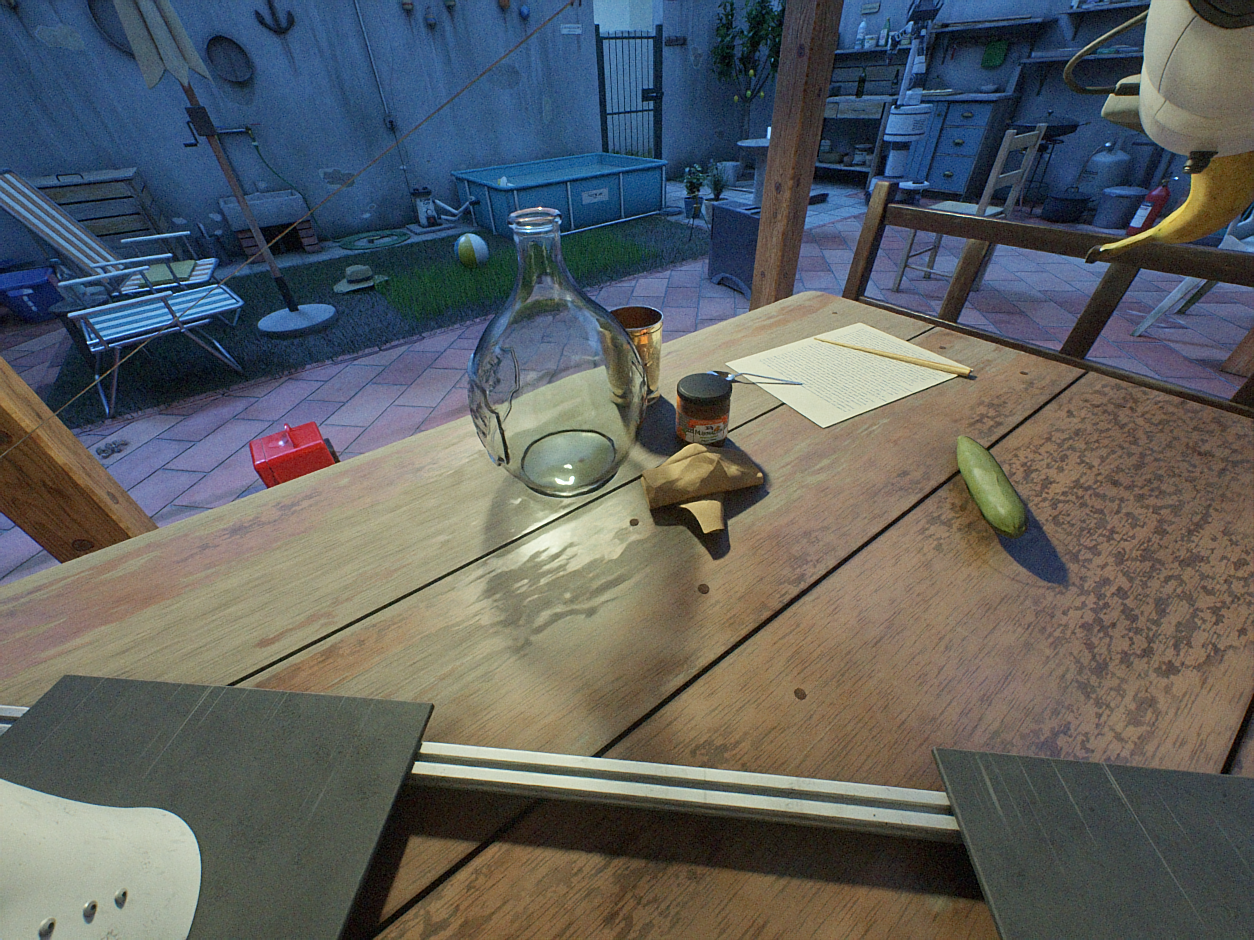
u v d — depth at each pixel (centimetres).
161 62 224.7
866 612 41.6
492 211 463.1
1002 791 29.0
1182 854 26.5
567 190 455.1
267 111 415.6
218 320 321.8
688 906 27.5
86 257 274.7
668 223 473.6
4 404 103.5
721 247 322.3
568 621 42.2
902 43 505.0
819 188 581.0
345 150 457.2
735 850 29.3
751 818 30.2
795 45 182.8
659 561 47.0
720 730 34.7
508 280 333.2
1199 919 24.5
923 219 118.5
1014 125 431.7
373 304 330.5
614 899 27.9
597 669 38.7
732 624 41.3
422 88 468.6
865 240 129.5
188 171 405.7
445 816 31.4
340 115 443.6
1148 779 29.2
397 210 504.2
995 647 38.7
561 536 50.1
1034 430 60.7
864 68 509.3
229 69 392.1
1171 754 32.5
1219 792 28.6
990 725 34.2
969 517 49.7
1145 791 28.7
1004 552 46.0
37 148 357.5
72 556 122.6
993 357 75.9
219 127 404.0
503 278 353.5
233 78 395.6
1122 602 41.4
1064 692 35.8
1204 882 25.6
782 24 580.2
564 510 53.0
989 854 26.7
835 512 51.1
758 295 242.2
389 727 33.3
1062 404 64.9
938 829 28.2
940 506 51.1
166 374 261.9
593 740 34.6
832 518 50.5
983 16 458.7
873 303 134.1
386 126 466.4
